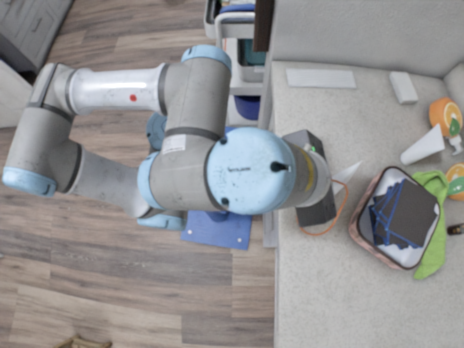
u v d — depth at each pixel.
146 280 1.394
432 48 0.591
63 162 0.284
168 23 1.983
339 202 0.594
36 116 0.260
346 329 0.502
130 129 1.686
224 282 1.389
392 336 0.488
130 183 0.377
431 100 0.678
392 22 0.533
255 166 0.176
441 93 0.687
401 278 0.531
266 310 1.335
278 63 0.716
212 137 0.254
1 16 1.388
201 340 1.284
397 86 0.667
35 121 0.258
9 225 1.489
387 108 0.669
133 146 1.648
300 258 0.559
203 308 1.345
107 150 1.645
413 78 0.703
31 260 1.415
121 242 1.463
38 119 0.261
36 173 0.252
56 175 0.280
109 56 1.899
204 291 1.375
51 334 1.268
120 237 1.472
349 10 0.521
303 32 0.610
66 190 0.303
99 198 0.352
